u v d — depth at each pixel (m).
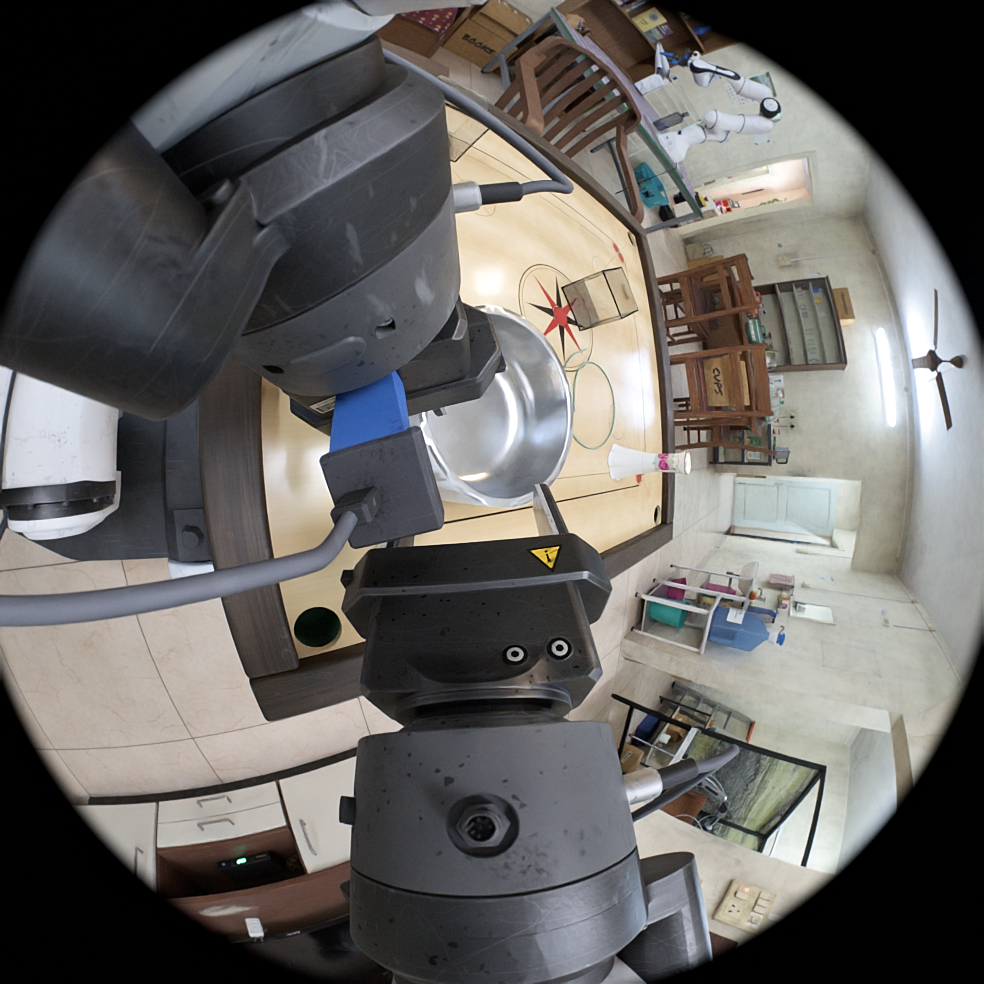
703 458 3.200
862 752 1.088
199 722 0.562
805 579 2.355
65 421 0.103
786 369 2.623
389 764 0.059
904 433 1.549
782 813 0.881
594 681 0.092
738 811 1.162
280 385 0.088
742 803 1.160
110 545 0.365
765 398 1.238
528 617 0.107
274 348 0.062
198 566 0.485
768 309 2.685
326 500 0.245
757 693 1.288
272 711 0.195
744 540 4.014
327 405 0.136
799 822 0.997
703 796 1.301
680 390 2.591
